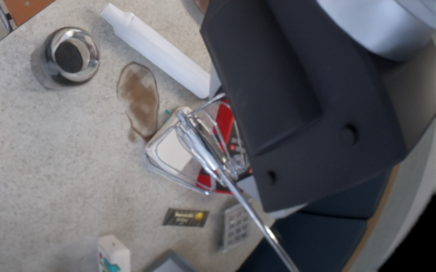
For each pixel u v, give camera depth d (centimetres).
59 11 47.2
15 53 43.2
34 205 36.7
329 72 5.5
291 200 6.5
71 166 40.3
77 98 43.9
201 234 41.7
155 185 42.8
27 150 39.3
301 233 57.0
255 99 7.2
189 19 54.2
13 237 33.9
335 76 5.3
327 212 56.3
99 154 42.1
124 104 45.7
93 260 35.6
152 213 41.0
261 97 7.0
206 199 44.3
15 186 36.9
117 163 42.4
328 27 5.6
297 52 6.9
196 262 39.4
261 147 6.6
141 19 51.1
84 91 44.5
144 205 41.2
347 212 48.8
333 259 36.3
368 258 23.6
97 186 40.3
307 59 6.4
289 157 7.0
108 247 33.2
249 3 8.4
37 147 39.8
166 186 43.2
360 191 51.0
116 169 42.0
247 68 7.7
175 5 54.2
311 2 6.1
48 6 46.9
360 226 38.8
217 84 15.4
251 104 7.3
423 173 28.7
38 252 34.0
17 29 44.4
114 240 35.3
